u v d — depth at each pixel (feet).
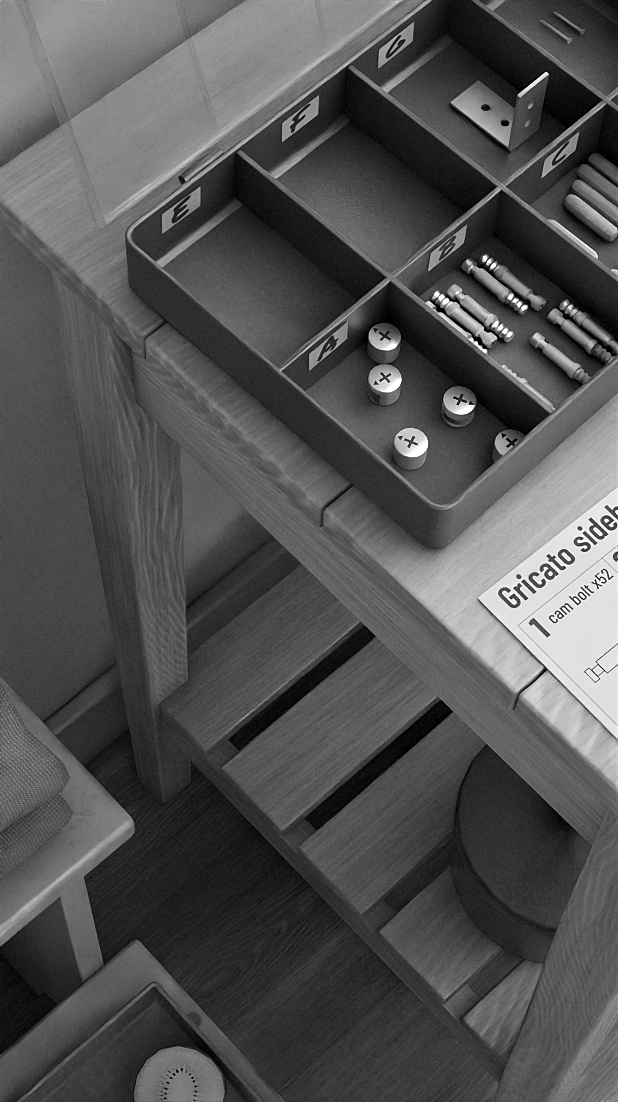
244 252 3.155
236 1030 5.057
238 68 3.334
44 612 4.650
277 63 3.341
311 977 5.122
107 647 5.059
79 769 3.611
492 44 3.283
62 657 4.902
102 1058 4.188
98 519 4.053
